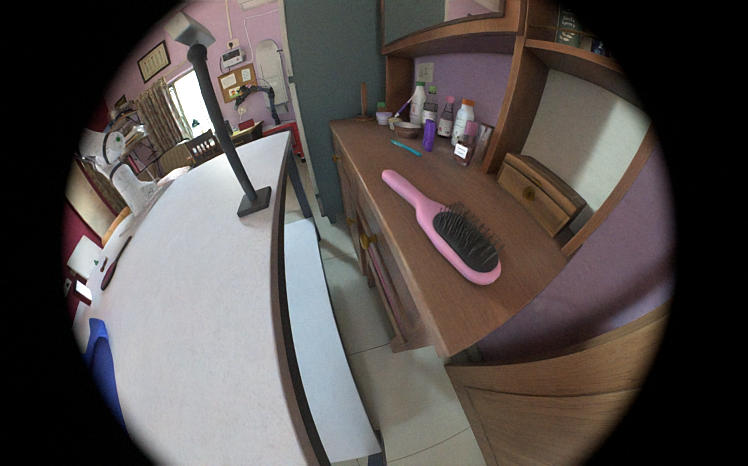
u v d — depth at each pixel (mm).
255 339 127
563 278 243
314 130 722
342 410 400
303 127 718
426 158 341
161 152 1114
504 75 215
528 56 97
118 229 307
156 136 929
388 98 604
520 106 180
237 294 155
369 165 314
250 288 160
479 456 307
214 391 85
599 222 100
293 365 157
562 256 167
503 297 142
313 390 441
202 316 133
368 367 679
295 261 784
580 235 135
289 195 1551
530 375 204
